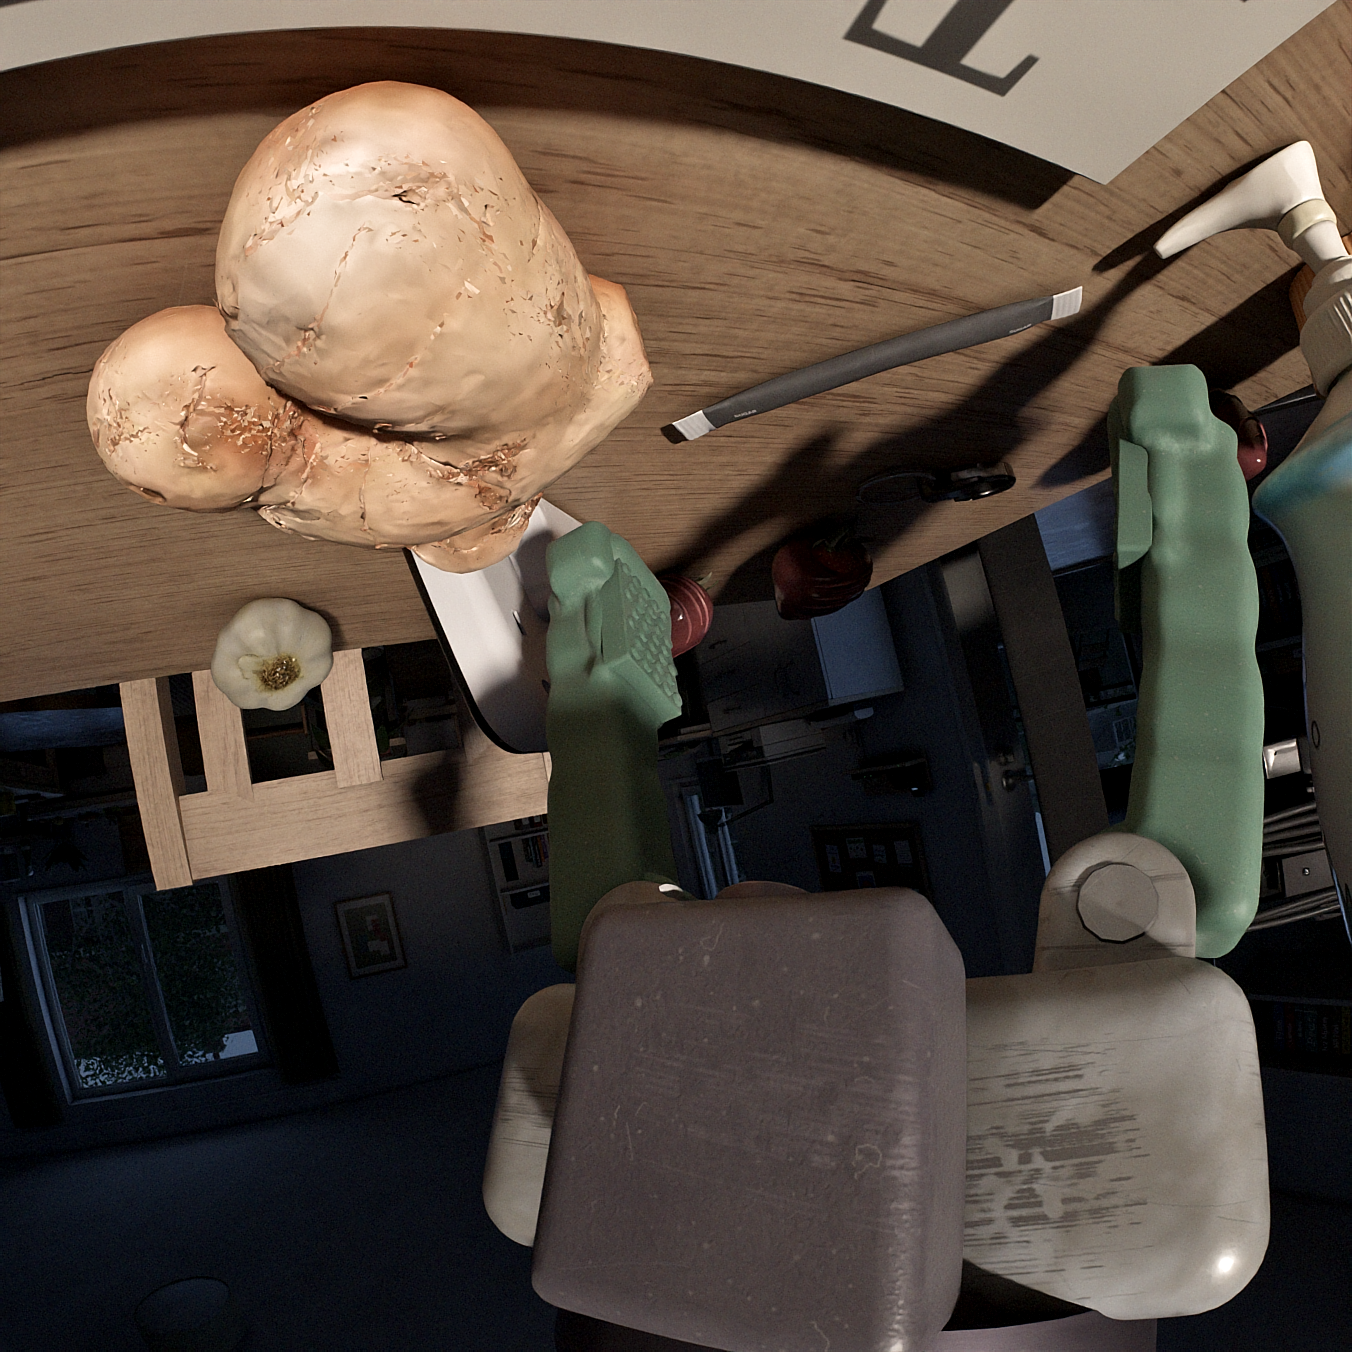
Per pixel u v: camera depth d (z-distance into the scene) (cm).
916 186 11.5
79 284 8.5
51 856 361.9
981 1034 6.2
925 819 317.7
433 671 428.3
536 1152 7.4
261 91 6.7
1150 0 6.4
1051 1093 5.6
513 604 20.3
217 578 22.2
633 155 9.8
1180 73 7.7
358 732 59.6
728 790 439.3
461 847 510.3
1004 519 38.3
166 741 53.0
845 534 33.6
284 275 6.6
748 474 24.9
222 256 6.6
